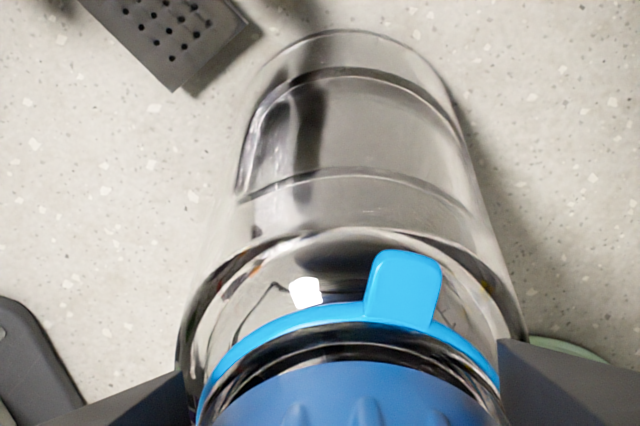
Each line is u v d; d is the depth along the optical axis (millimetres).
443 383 122
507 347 121
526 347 120
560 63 252
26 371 299
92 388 312
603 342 299
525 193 272
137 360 306
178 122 263
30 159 269
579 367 105
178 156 268
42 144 267
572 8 245
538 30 248
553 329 297
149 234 282
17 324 290
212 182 272
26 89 258
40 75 256
